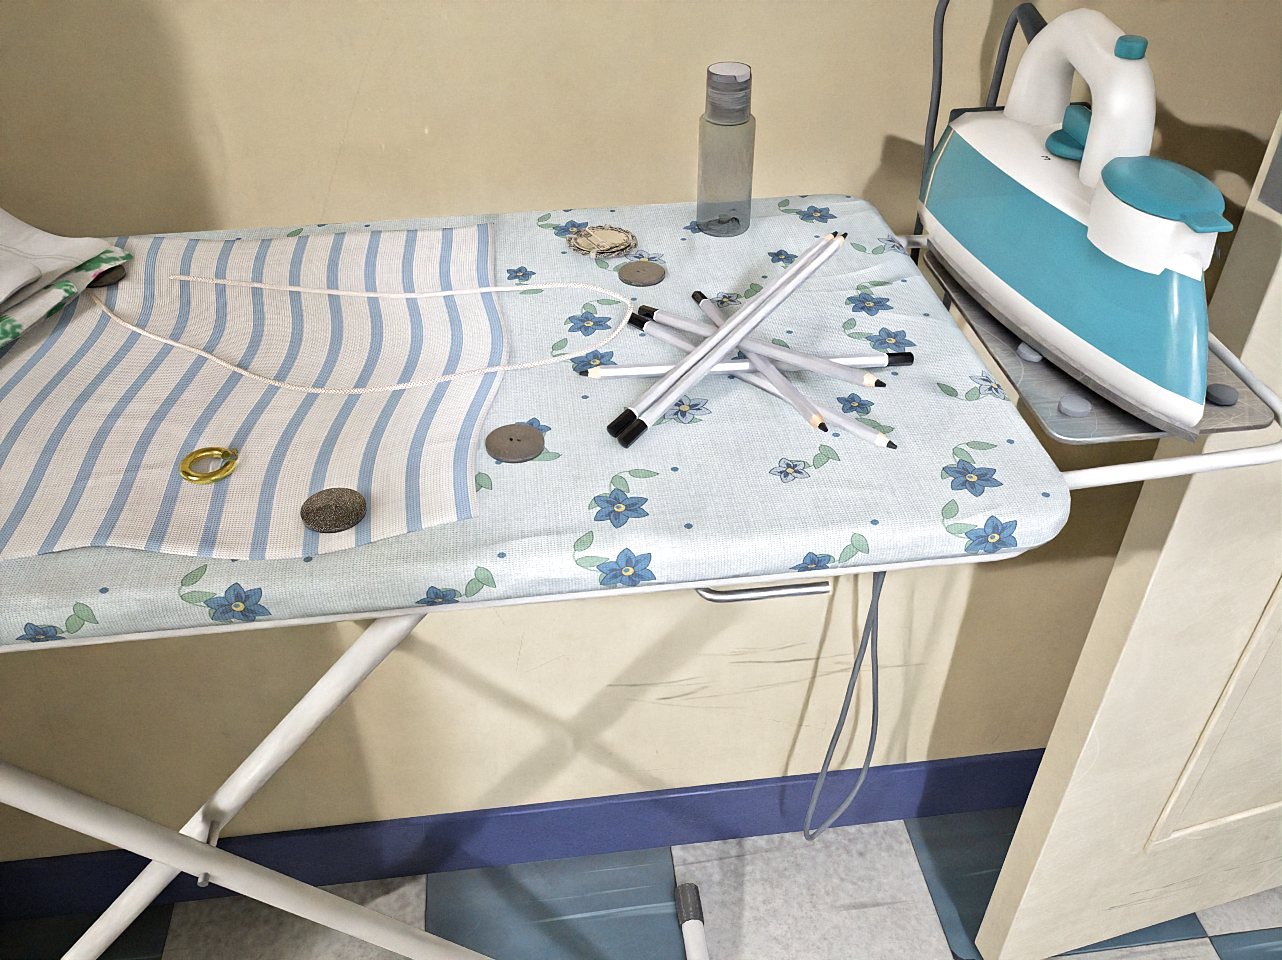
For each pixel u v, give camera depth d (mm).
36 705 1057
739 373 542
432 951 896
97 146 731
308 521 453
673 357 563
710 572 455
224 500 471
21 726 1073
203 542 449
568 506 468
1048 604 1148
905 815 1349
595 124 764
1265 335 676
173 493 475
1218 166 845
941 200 658
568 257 653
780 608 1101
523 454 492
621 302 609
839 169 808
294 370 554
